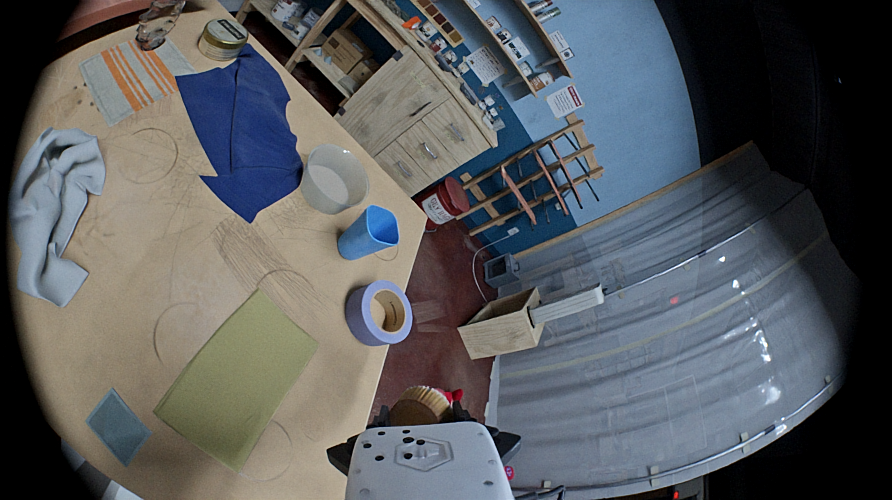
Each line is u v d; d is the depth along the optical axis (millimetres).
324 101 1721
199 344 193
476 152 1652
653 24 1065
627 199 2227
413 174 1844
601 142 1920
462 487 94
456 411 210
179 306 189
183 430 128
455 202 1853
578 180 2150
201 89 263
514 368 2438
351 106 1536
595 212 2420
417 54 1261
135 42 131
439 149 1680
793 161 806
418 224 647
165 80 204
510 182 2083
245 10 1032
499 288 2884
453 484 97
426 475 105
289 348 285
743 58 776
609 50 1367
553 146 1793
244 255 284
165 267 187
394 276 507
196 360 181
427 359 1562
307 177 421
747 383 2215
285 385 257
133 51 134
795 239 864
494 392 1983
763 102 899
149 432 92
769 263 1704
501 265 2591
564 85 1677
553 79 1532
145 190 179
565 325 3920
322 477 222
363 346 383
